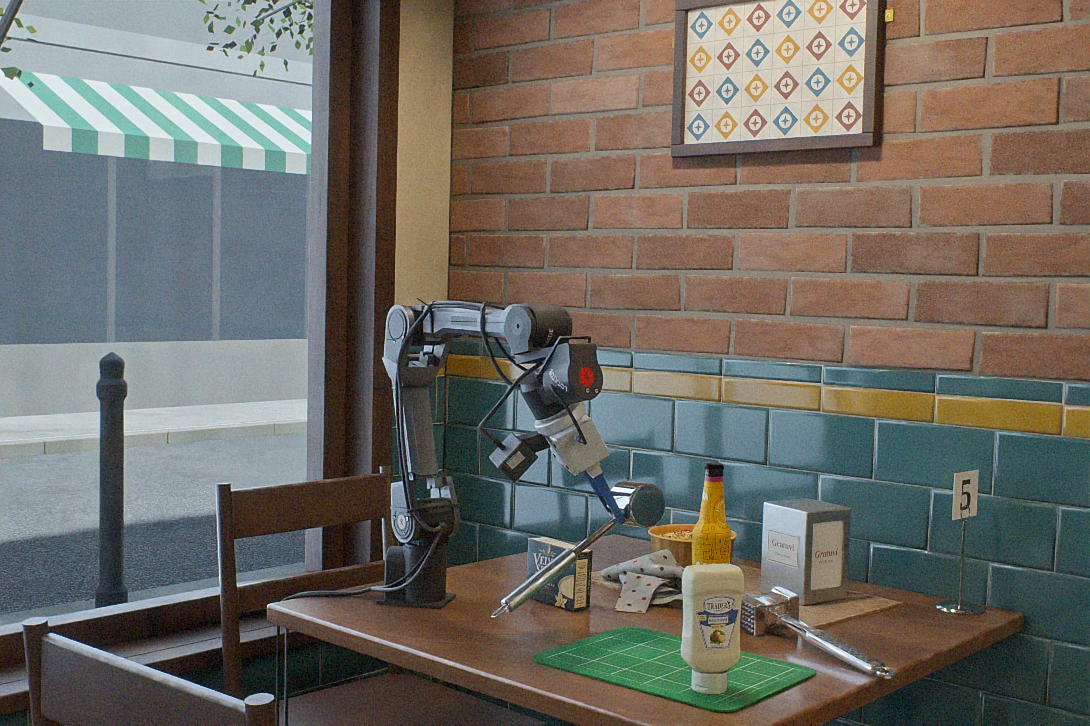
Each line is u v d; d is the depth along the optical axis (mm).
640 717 1409
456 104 2713
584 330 2491
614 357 2441
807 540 1898
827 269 2131
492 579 2046
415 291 2676
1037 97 1884
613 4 2418
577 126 2488
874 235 2069
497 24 2621
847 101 2084
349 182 2635
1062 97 1863
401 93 2614
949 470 1995
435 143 2692
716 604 1479
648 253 2380
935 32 1989
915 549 2040
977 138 1950
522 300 2599
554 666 1584
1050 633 1895
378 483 2469
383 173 2590
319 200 2615
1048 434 1891
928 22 1995
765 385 2217
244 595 2247
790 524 1924
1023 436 1914
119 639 2309
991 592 1954
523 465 1647
